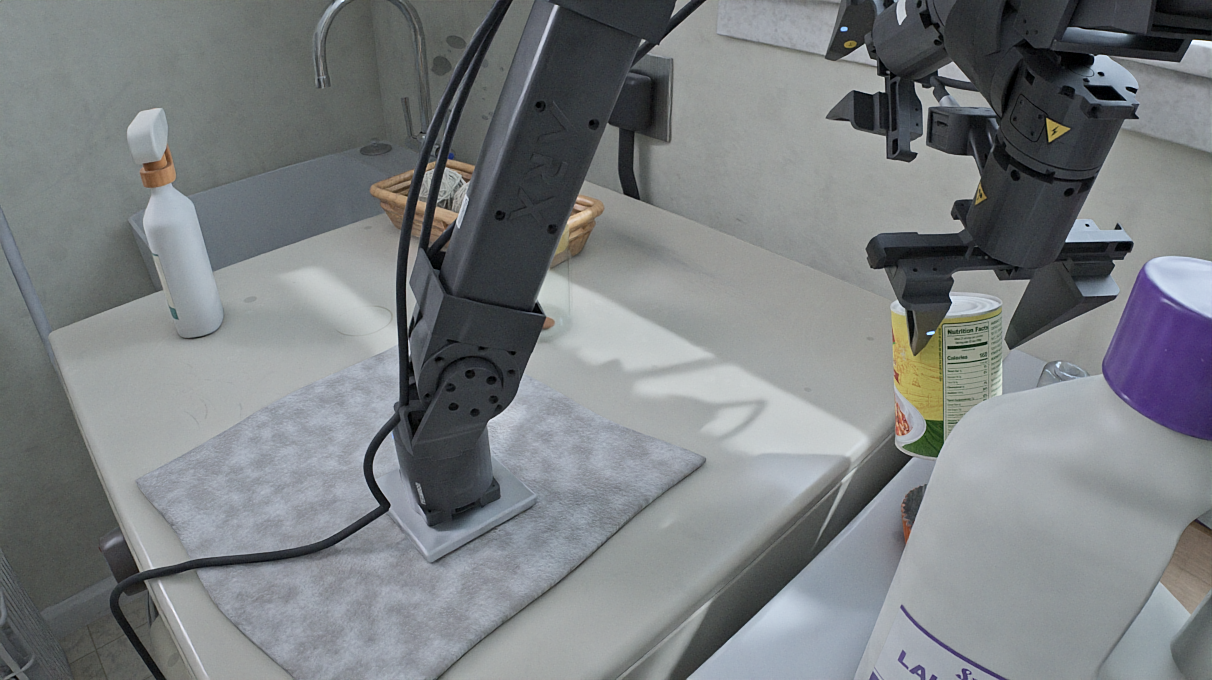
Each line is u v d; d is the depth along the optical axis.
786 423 0.585
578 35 0.341
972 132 0.407
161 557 0.454
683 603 0.441
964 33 0.364
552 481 0.522
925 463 0.536
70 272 1.219
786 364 0.655
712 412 0.597
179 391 0.612
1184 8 0.230
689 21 0.892
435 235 0.840
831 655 0.400
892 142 0.509
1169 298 0.203
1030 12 0.298
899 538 0.474
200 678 0.383
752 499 0.513
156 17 1.151
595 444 0.553
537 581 0.443
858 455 0.561
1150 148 0.576
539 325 0.420
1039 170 0.334
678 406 0.603
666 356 0.665
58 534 1.378
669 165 1.017
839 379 0.636
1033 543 0.247
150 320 0.716
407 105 1.336
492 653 0.407
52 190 1.143
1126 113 0.295
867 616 0.422
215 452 0.535
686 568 0.461
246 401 0.602
